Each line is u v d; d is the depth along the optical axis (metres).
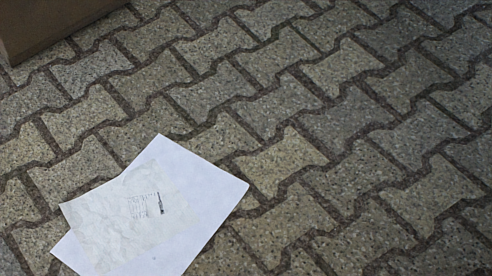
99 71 1.187
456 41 1.169
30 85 1.178
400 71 1.136
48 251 0.972
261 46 1.199
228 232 0.970
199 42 1.214
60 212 1.014
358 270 0.919
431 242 0.939
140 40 1.227
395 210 0.974
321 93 1.121
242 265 0.936
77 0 1.146
